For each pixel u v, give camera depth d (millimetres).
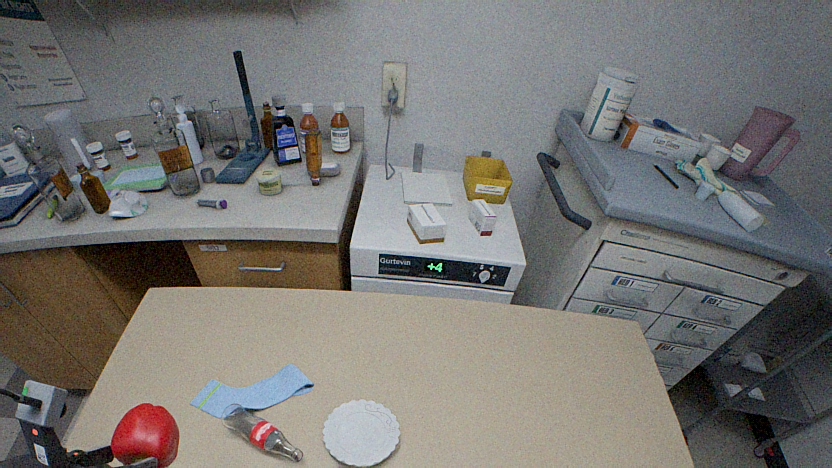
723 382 1408
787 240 694
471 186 934
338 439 644
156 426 388
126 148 947
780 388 1426
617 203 672
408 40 788
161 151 731
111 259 999
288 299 824
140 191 873
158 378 708
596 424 703
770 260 716
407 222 901
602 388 747
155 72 842
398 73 843
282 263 892
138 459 387
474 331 801
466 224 916
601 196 705
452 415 695
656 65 756
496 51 792
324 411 686
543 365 766
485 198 963
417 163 1077
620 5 666
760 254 699
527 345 791
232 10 722
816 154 859
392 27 761
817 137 825
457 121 977
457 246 865
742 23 668
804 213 730
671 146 806
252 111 875
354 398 702
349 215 965
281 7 721
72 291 983
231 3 709
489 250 865
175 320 784
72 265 893
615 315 960
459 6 708
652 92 814
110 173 939
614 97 739
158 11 716
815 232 708
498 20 726
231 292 831
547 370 760
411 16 736
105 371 712
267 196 851
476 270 879
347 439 648
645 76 784
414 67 849
